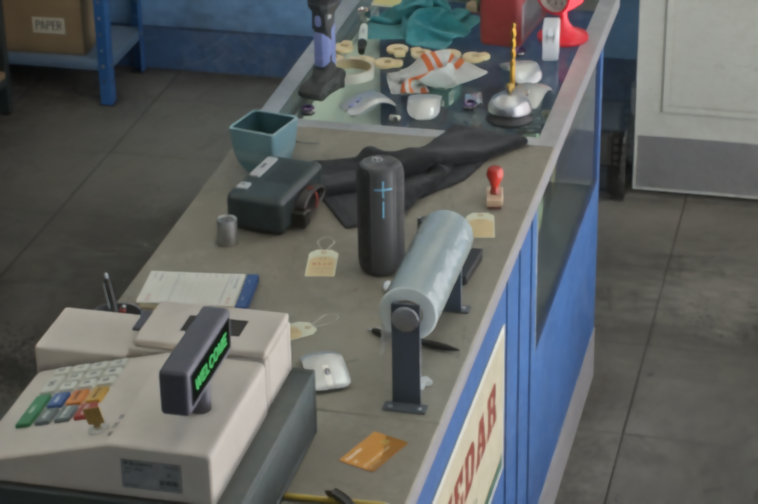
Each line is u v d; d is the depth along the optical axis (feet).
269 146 11.590
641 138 18.369
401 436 9.288
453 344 10.022
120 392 8.604
